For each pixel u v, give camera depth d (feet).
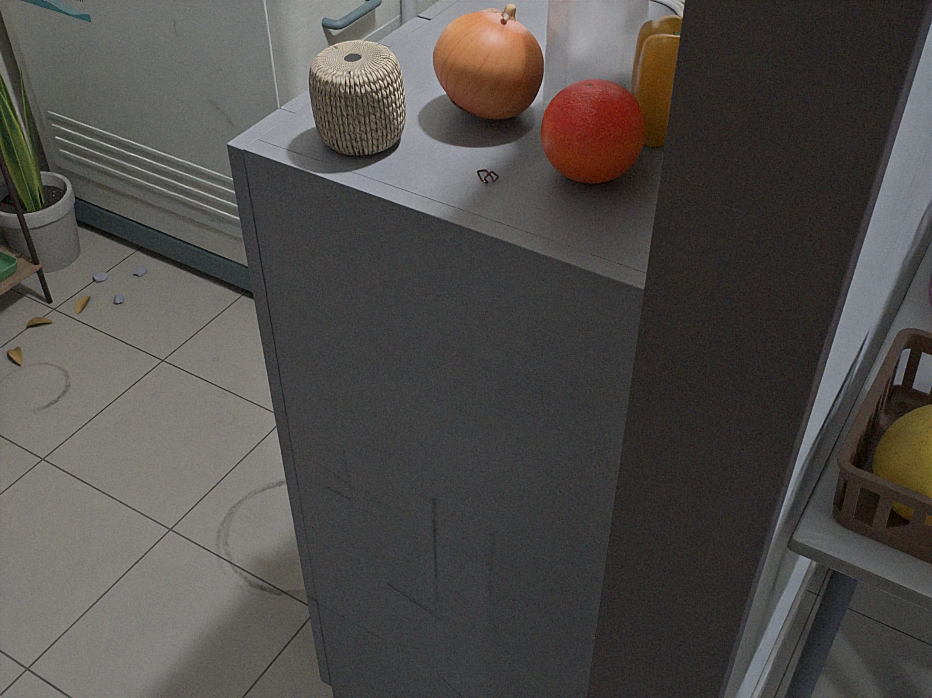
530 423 2.870
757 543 2.282
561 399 2.746
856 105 1.601
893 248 2.661
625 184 2.705
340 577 3.999
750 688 4.306
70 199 7.174
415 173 2.745
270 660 5.080
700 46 1.680
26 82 7.029
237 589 5.386
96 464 6.025
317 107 2.728
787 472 2.120
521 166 2.770
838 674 5.020
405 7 6.196
